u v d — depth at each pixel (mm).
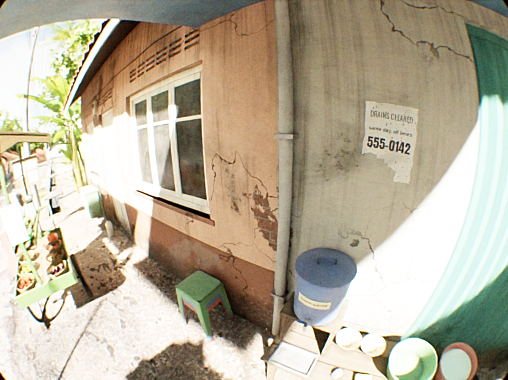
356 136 794
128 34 1636
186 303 1381
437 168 610
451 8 287
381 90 670
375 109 709
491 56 273
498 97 335
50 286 933
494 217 472
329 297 730
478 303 523
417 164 664
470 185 518
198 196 1633
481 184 520
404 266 780
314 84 828
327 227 985
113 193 3111
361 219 873
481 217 528
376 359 738
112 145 2618
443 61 451
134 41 1577
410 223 733
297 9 728
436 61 473
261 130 1053
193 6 742
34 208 1376
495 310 407
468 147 493
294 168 1007
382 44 591
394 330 854
